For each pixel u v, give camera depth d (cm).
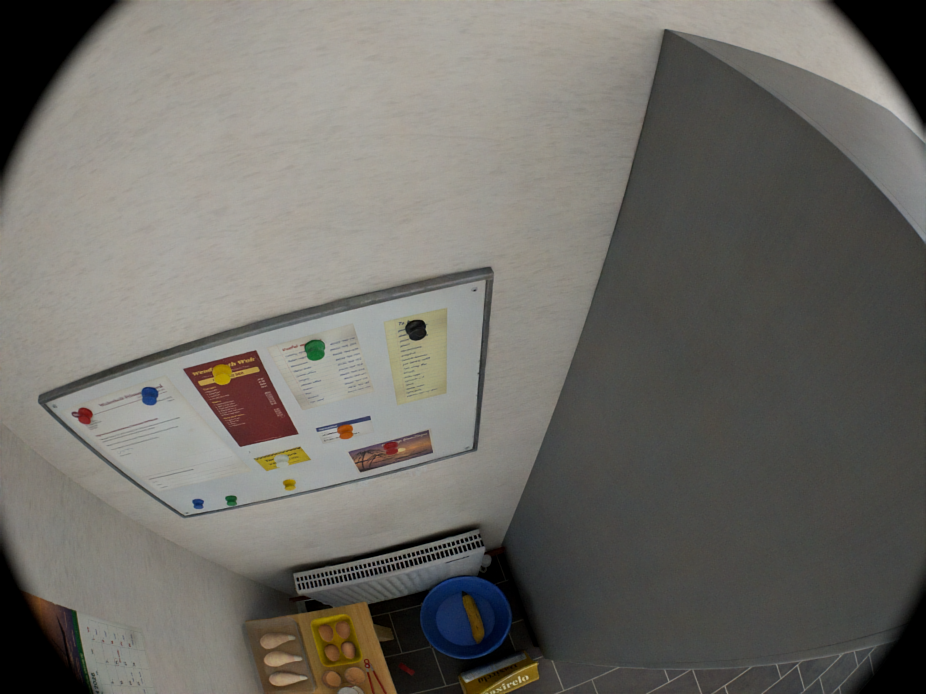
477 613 163.1
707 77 29.8
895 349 20.2
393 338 56.0
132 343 42.0
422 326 55.0
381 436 74.9
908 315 18.6
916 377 18.5
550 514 107.9
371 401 65.6
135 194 29.5
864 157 21.0
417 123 35.4
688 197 38.6
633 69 35.5
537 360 73.0
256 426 61.4
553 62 33.5
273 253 41.2
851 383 24.9
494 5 27.8
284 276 43.9
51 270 29.7
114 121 23.4
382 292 49.9
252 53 25.0
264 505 86.4
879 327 21.4
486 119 37.0
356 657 108.3
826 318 26.4
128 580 64.2
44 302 31.7
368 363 58.4
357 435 72.2
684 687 158.5
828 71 37.1
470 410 77.1
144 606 65.8
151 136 26.3
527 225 49.2
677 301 45.1
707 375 42.9
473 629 159.4
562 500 96.9
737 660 41.1
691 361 45.1
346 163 36.4
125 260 34.0
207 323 44.7
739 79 26.6
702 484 46.8
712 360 41.6
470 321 58.2
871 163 20.7
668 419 51.7
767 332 33.3
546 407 88.2
